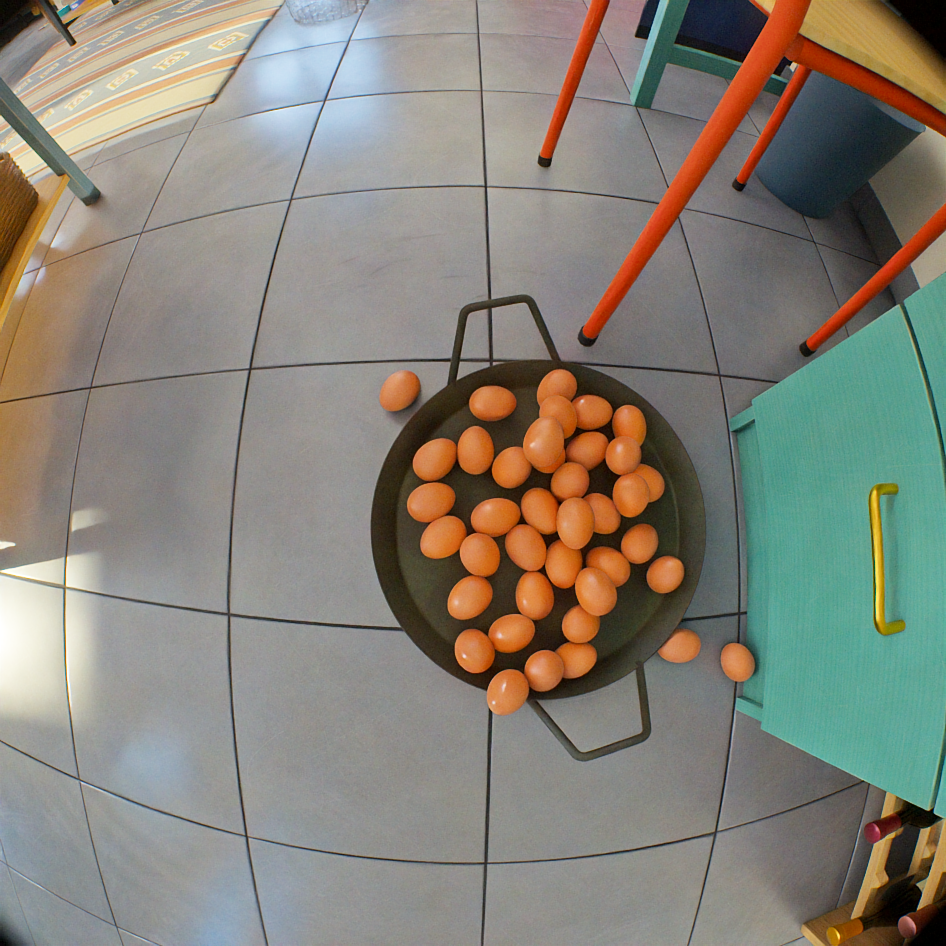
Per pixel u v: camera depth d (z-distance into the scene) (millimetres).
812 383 340
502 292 575
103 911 391
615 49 725
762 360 555
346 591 506
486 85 680
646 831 437
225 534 519
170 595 505
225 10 848
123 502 529
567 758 463
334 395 550
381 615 500
